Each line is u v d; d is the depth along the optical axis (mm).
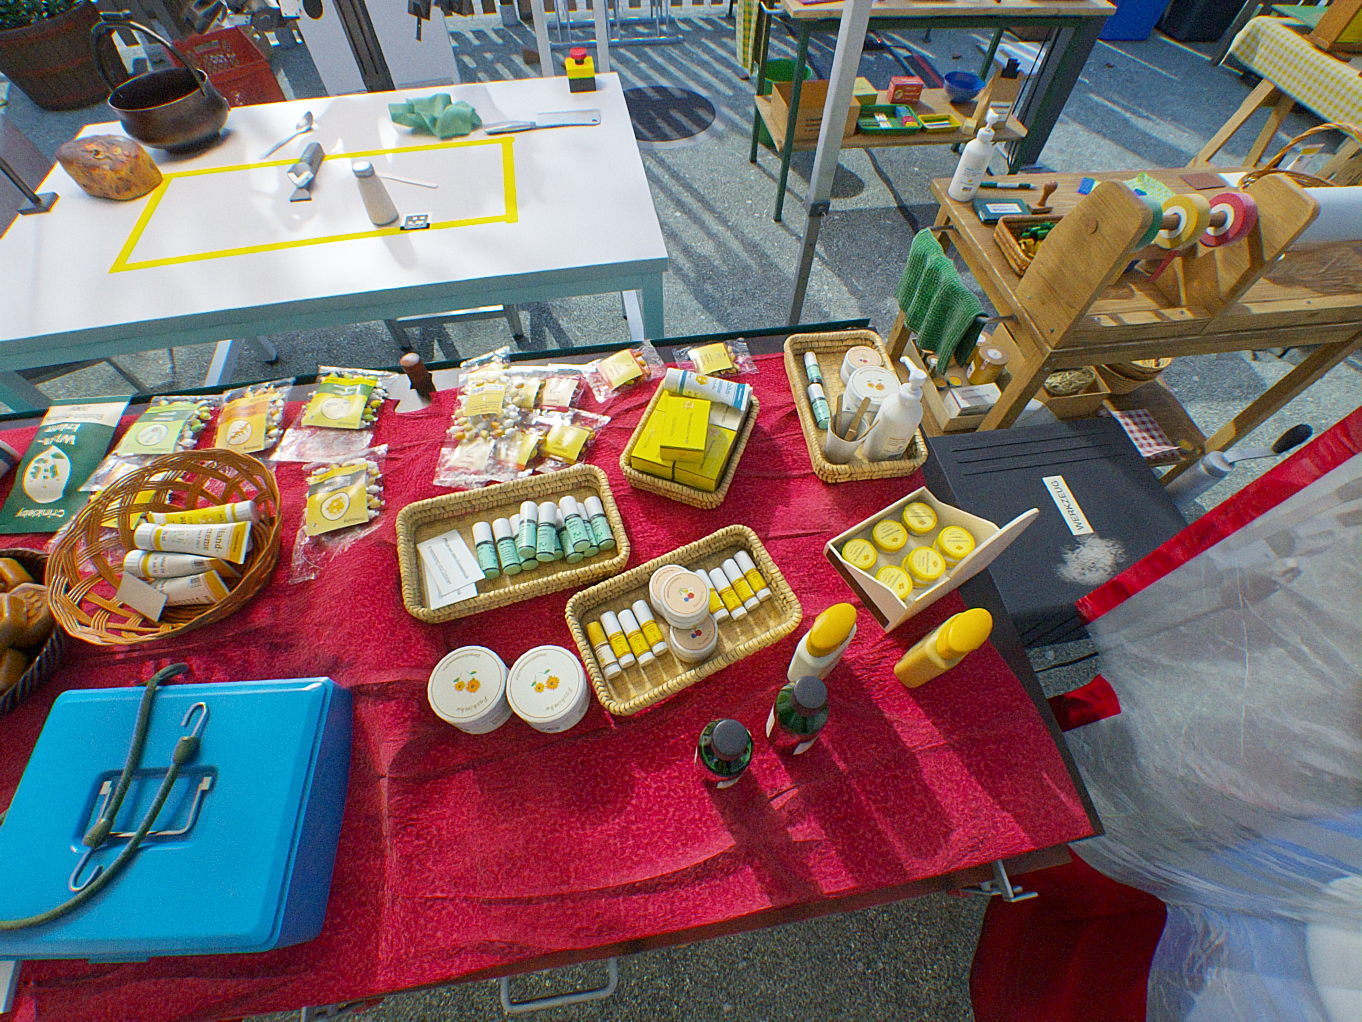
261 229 1136
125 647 689
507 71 3266
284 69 3281
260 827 515
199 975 524
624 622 695
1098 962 800
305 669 656
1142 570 618
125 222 1149
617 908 563
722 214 2540
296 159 1275
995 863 624
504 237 1126
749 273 2328
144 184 1189
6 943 461
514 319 2031
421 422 878
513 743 643
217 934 472
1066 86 2504
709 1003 1135
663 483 779
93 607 715
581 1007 1128
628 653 676
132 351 1051
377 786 599
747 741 496
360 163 1066
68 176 1243
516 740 644
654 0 3653
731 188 2651
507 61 3337
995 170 2790
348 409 852
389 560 700
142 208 1175
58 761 539
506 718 647
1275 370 2107
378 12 2395
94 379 1985
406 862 566
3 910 473
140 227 1139
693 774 630
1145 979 705
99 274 1061
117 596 681
